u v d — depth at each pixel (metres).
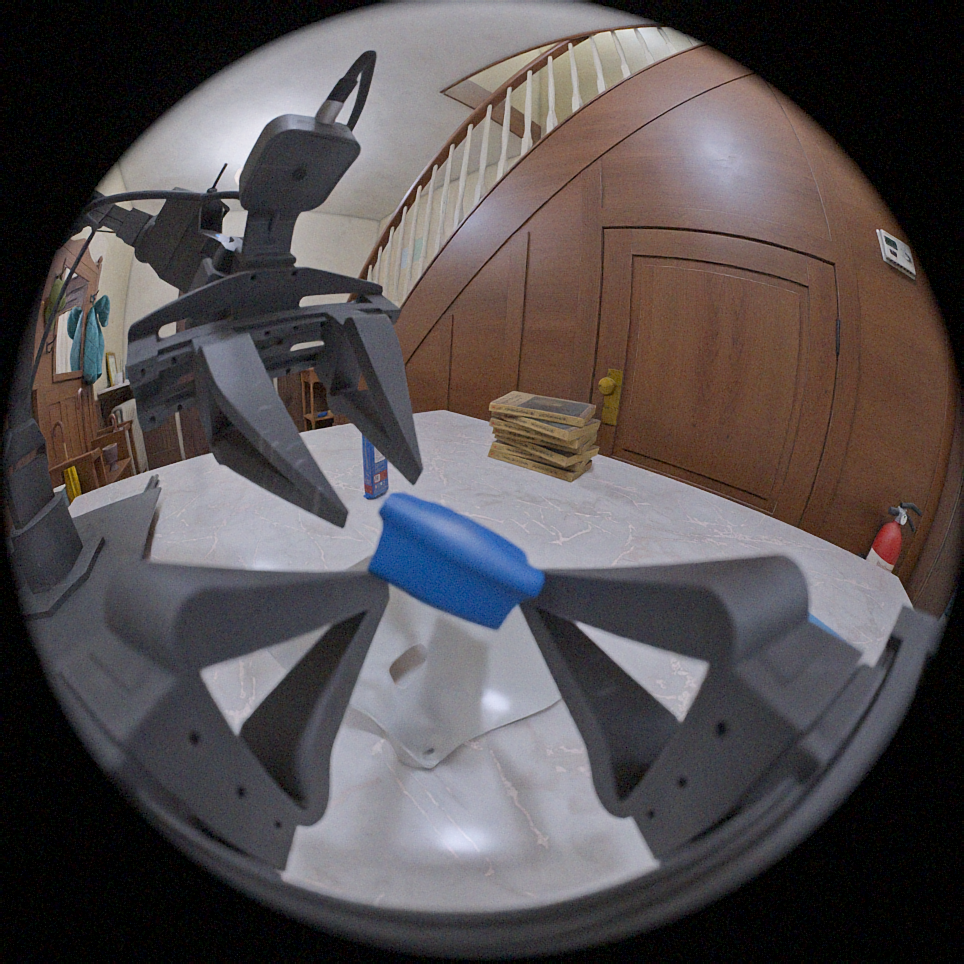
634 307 0.727
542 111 1.207
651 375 0.750
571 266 0.805
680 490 0.537
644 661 0.199
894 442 0.244
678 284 0.614
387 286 1.499
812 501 0.475
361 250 2.950
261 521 0.339
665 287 0.642
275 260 0.099
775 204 0.299
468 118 0.768
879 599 0.157
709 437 0.676
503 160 0.794
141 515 0.242
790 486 0.525
